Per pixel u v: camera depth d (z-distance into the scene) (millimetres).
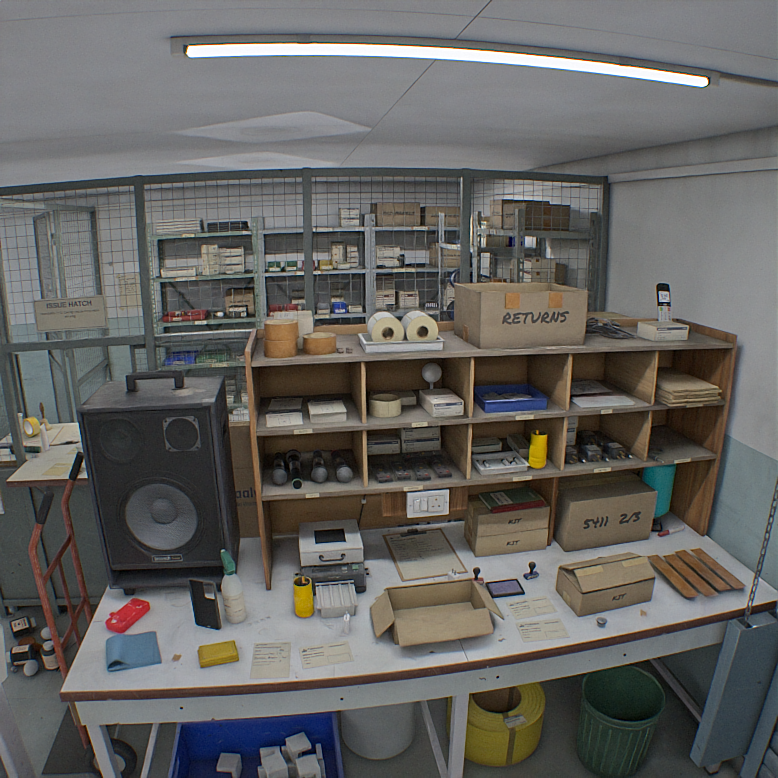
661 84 1306
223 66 1198
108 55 1042
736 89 1282
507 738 2027
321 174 2550
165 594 1818
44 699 2326
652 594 1742
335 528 1978
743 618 1639
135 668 1475
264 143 2452
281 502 2161
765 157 1748
